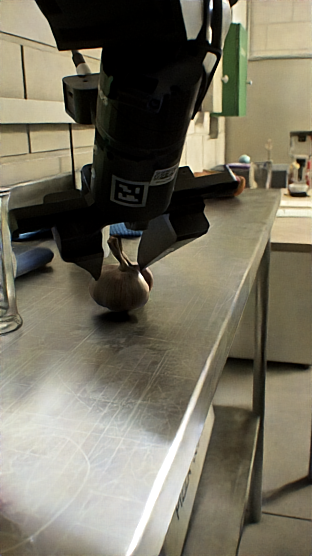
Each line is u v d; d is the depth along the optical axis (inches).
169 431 11.49
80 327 17.48
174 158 13.57
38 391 13.33
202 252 27.20
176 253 27.10
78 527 8.80
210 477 46.71
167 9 10.45
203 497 44.24
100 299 18.24
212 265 24.70
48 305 19.67
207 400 14.44
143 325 17.54
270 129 130.74
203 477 46.73
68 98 16.36
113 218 15.25
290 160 131.41
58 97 44.68
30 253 24.11
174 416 12.07
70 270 24.34
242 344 97.66
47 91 42.75
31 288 21.76
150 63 12.02
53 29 11.51
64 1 10.35
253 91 129.51
